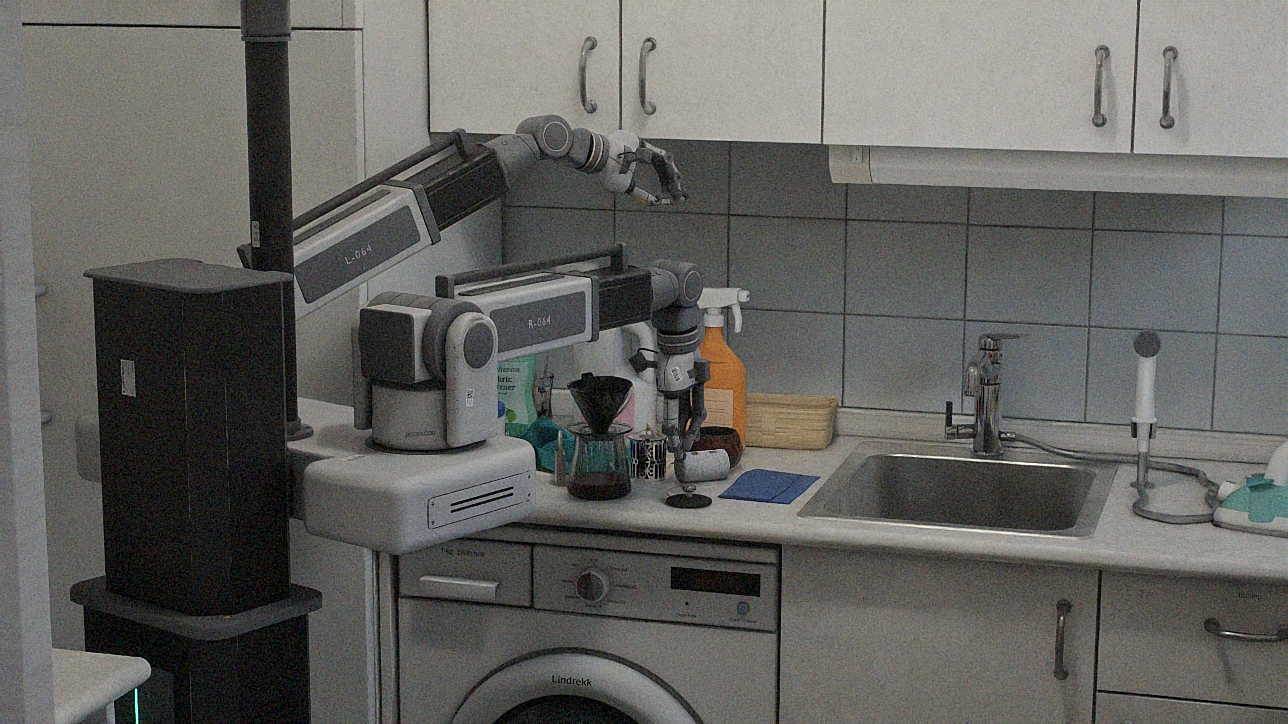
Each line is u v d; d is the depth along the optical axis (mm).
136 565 2631
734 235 3687
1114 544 3019
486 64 3391
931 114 3208
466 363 2633
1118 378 3545
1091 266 3526
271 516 2612
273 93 2653
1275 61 3057
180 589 2585
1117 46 3115
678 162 3692
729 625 3208
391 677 3375
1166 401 3530
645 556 3228
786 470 3433
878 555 3111
